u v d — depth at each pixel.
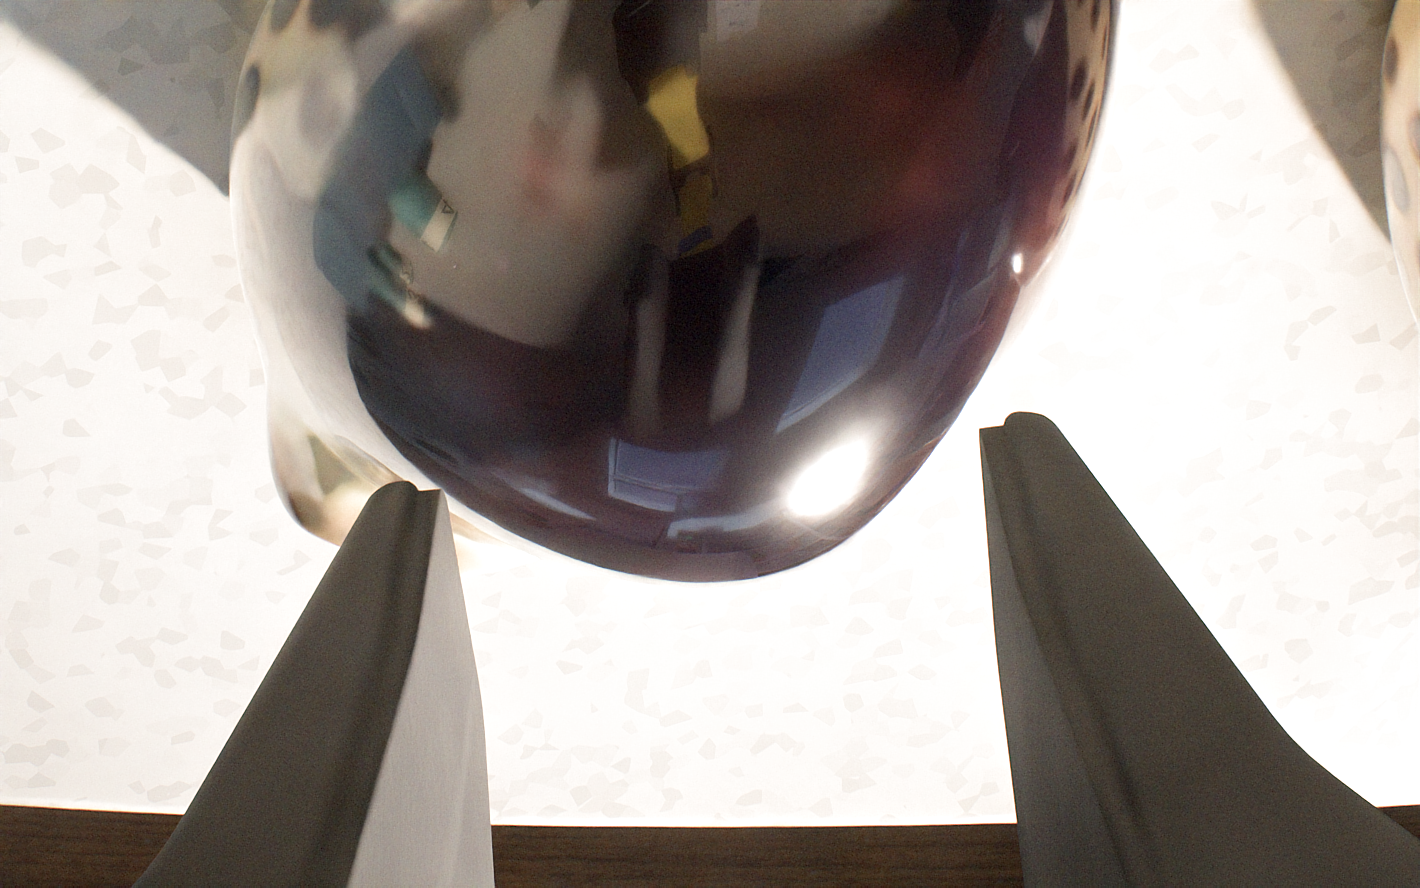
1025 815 0.103
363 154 0.158
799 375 0.150
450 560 0.110
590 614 0.214
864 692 0.222
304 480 0.181
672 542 0.156
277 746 0.091
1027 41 0.155
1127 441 0.212
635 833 1.426
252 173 0.168
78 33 0.184
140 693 0.212
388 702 0.094
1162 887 0.077
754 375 0.150
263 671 0.213
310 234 0.161
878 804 0.229
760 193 0.148
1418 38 0.184
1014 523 0.100
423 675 0.099
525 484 0.155
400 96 0.157
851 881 1.467
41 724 0.213
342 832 0.086
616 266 0.149
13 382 0.197
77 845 1.385
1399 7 0.188
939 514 0.213
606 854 1.431
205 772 0.217
